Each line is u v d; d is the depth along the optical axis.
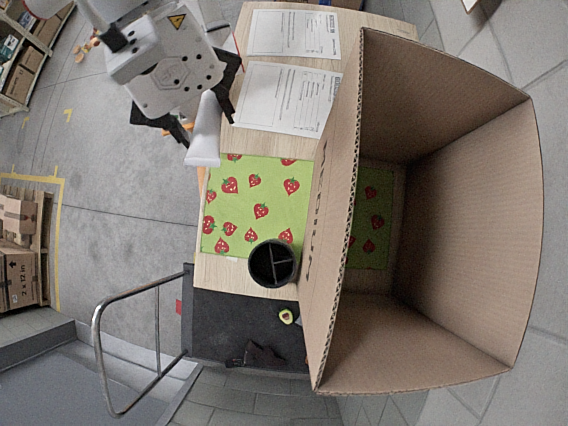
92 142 1.591
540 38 0.196
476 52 0.390
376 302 0.488
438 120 0.338
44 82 1.699
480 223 0.298
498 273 0.239
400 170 0.610
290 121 0.626
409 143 0.460
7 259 1.055
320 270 0.266
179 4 0.184
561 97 0.187
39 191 1.444
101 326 1.448
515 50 0.268
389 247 0.590
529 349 0.209
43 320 1.221
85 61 1.689
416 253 0.493
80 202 1.546
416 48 0.206
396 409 0.547
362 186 0.606
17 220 1.221
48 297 1.458
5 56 1.110
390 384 0.178
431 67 0.226
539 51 0.209
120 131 1.591
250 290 0.589
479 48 0.376
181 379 1.392
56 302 1.468
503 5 0.256
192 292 1.279
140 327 1.447
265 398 1.154
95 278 1.486
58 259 1.506
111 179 1.555
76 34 1.749
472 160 0.332
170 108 0.245
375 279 0.584
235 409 1.017
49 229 1.521
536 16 0.185
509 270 0.220
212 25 0.460
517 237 0.216
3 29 1.061
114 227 1.520
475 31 0.374
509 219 0.236
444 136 0.385
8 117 1.689
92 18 0.079
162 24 0.174
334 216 0.236
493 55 0.335
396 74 0.261
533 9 0.184
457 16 0.428
